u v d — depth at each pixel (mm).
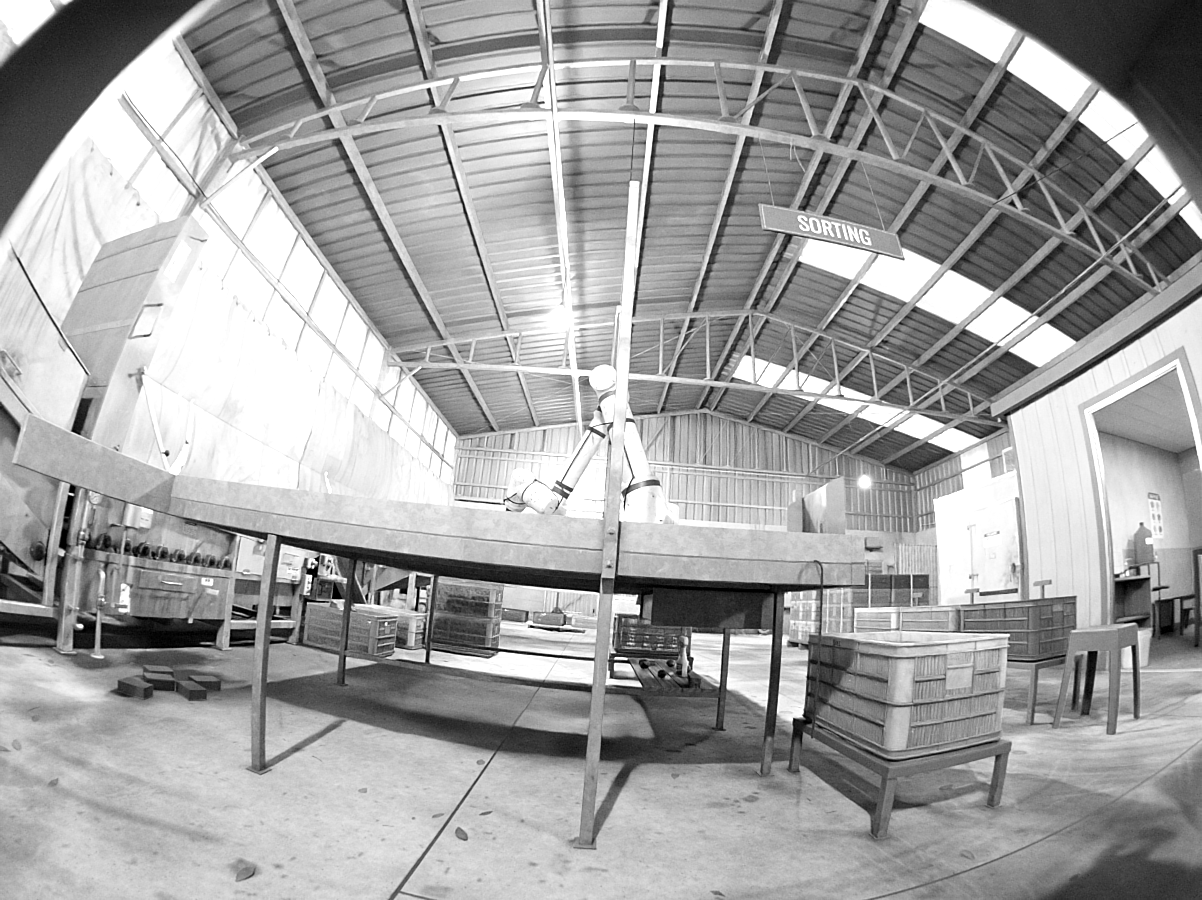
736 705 2620
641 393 10863
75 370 1154
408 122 2987
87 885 251
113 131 1728
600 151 4424
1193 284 1310
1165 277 2935
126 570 1469
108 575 1358
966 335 6270
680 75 3530
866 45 2886
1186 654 1675
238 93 2705
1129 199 2637
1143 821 419
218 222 3202
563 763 1497
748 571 1069
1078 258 3835
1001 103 2789
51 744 522
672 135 4265
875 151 4160
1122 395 2217
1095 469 2517
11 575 1177
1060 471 2930
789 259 6397
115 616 1947
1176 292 1484
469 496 11478
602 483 11548
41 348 959
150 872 376
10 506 869
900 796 1073
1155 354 1839
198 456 3341
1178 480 3428
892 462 11539
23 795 310
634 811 1125
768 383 9995
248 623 2381
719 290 7202
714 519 11325
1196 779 405
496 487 11449
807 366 8915
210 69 2330
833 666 1322
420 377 8766
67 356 1100
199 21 1838
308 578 3011
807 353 8527
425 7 2553
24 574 1585
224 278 3499
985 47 2353
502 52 3145
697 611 1629
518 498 2062
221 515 1096
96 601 1251
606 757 1601
